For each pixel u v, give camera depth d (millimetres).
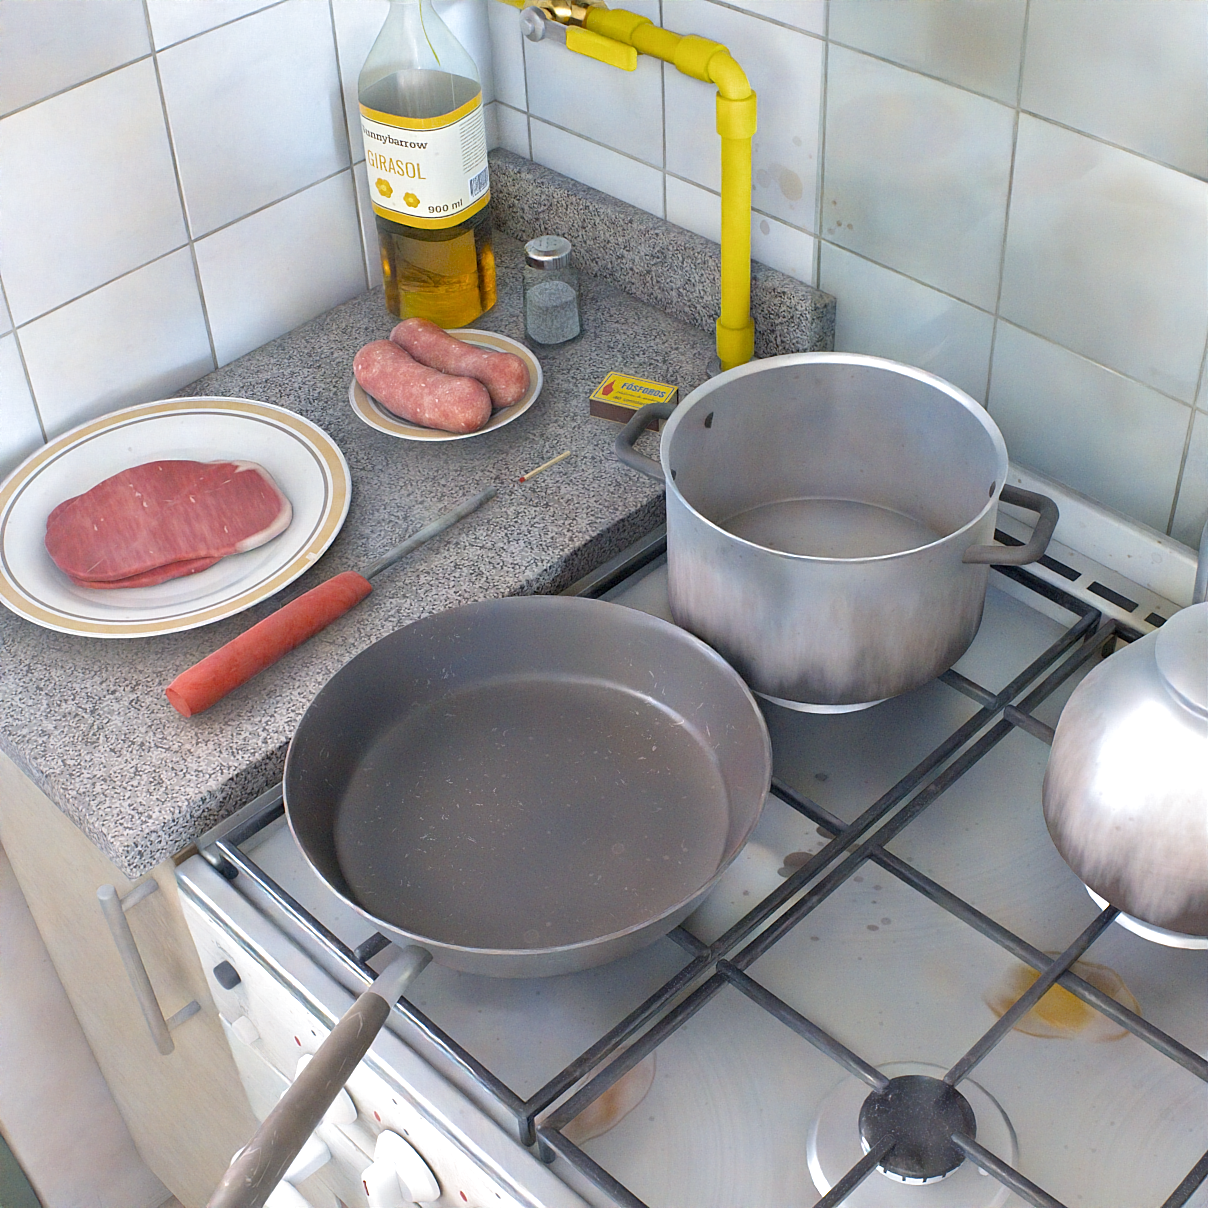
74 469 1201
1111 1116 850
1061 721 931
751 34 1158
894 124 1109
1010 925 945
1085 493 1151
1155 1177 822
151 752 1015
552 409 1258
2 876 1395
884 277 1186
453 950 841
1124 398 1085
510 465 1210
